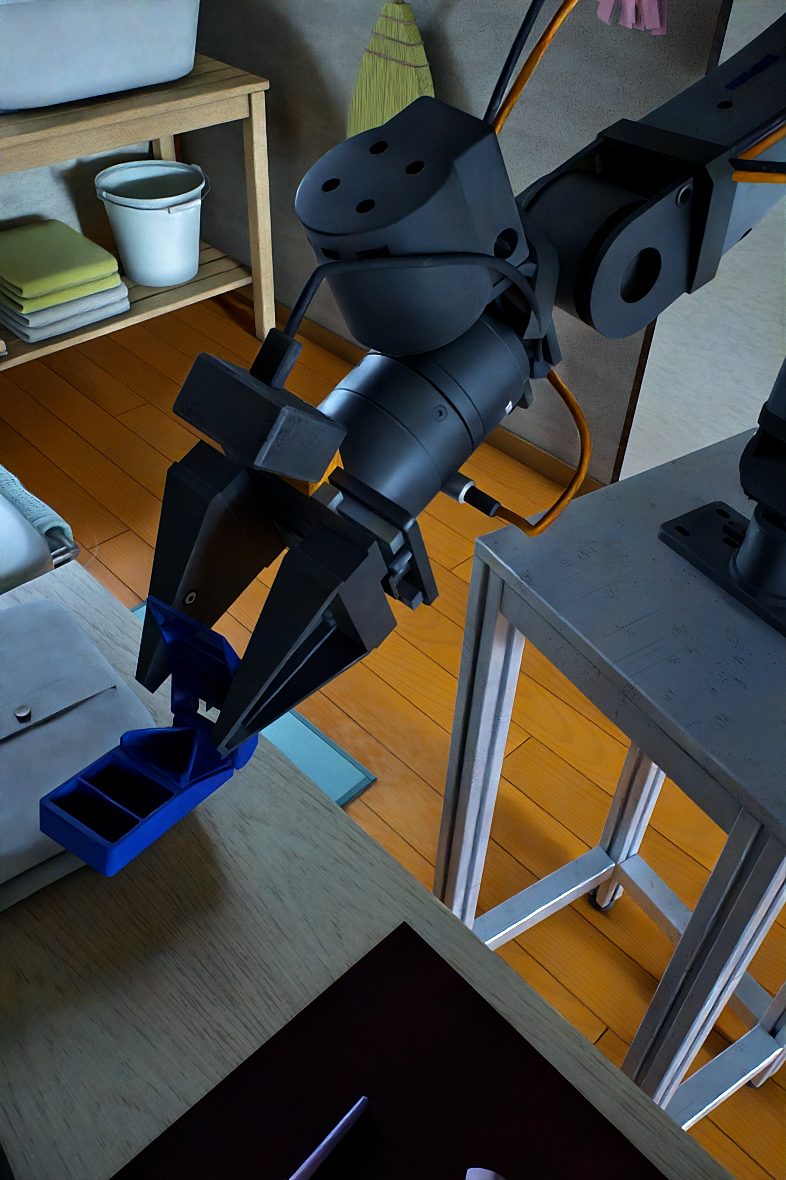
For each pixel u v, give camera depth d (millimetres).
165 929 568
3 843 567
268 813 629
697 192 408
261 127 2350
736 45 1500
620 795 1301
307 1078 507
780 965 1415
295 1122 491
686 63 1619
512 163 1963
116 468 2254
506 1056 519
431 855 1528
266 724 403
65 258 2331
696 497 859
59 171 2567
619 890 1443
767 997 1235
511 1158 483
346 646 410
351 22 2106
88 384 2519
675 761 685
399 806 1593
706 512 827
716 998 764
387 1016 532
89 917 572
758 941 723
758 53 443
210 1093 500
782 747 654
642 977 1394
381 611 395
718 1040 1332
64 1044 518
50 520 909
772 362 1691
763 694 689
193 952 558
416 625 1906
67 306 2319
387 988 544
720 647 722
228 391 320
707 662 710
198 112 2225
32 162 2021
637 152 422
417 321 362
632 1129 497
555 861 1528
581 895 1369
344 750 1674
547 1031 532
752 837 641
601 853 1381
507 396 411
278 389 338
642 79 1686
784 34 444
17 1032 522
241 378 319
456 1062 516
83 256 2342
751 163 395
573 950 1420
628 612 747
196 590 402
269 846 611
